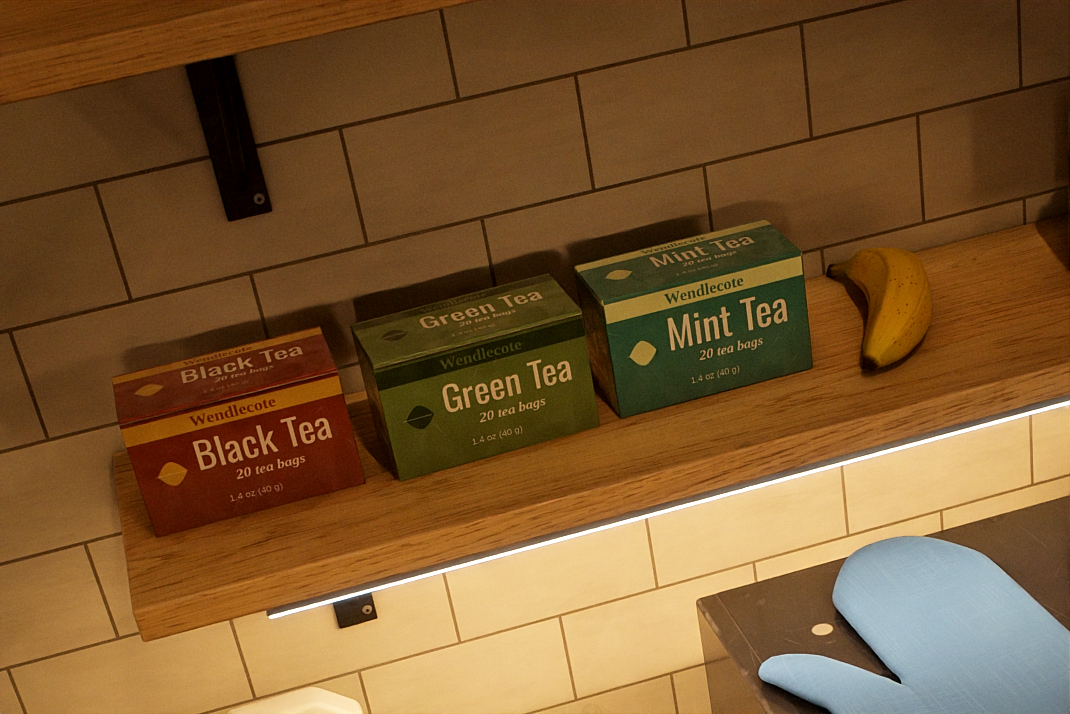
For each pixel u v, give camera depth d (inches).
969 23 49.51
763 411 45.54
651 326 45.22
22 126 44.18
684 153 49.10
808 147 49.99
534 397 45.14
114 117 44.65
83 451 48.59
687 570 55.65
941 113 50.57
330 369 43.46
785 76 48.82
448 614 54.11
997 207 52.47
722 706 52.22
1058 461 57.45
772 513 55.48
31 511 49.01
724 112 48.84
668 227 50.02
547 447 45.55
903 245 52.25
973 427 45.99
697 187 49.68
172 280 47.00
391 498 44.49
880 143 50.51
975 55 50.01
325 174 46.74
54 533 49.49
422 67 46.09
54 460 48.49
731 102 48.76
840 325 49.00
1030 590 49.90
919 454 55.89
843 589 50.23
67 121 44.40
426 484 44.83
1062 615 48.73
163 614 42.01
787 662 47.77
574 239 49.44
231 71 44.69
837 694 46.26
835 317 49.45
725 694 51.38
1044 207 52.89
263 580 42.28
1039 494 57.87
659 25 47.22
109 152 45.02
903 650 47.67
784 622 50.27
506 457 45.42
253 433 43.84
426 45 45.85
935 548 51.14
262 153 46.05
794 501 55.49
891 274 47.21
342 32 45.14
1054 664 46.19
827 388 46.09
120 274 46.56
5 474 48.31
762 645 49.51
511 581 54.14
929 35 49.36
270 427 43.88
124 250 46.29
